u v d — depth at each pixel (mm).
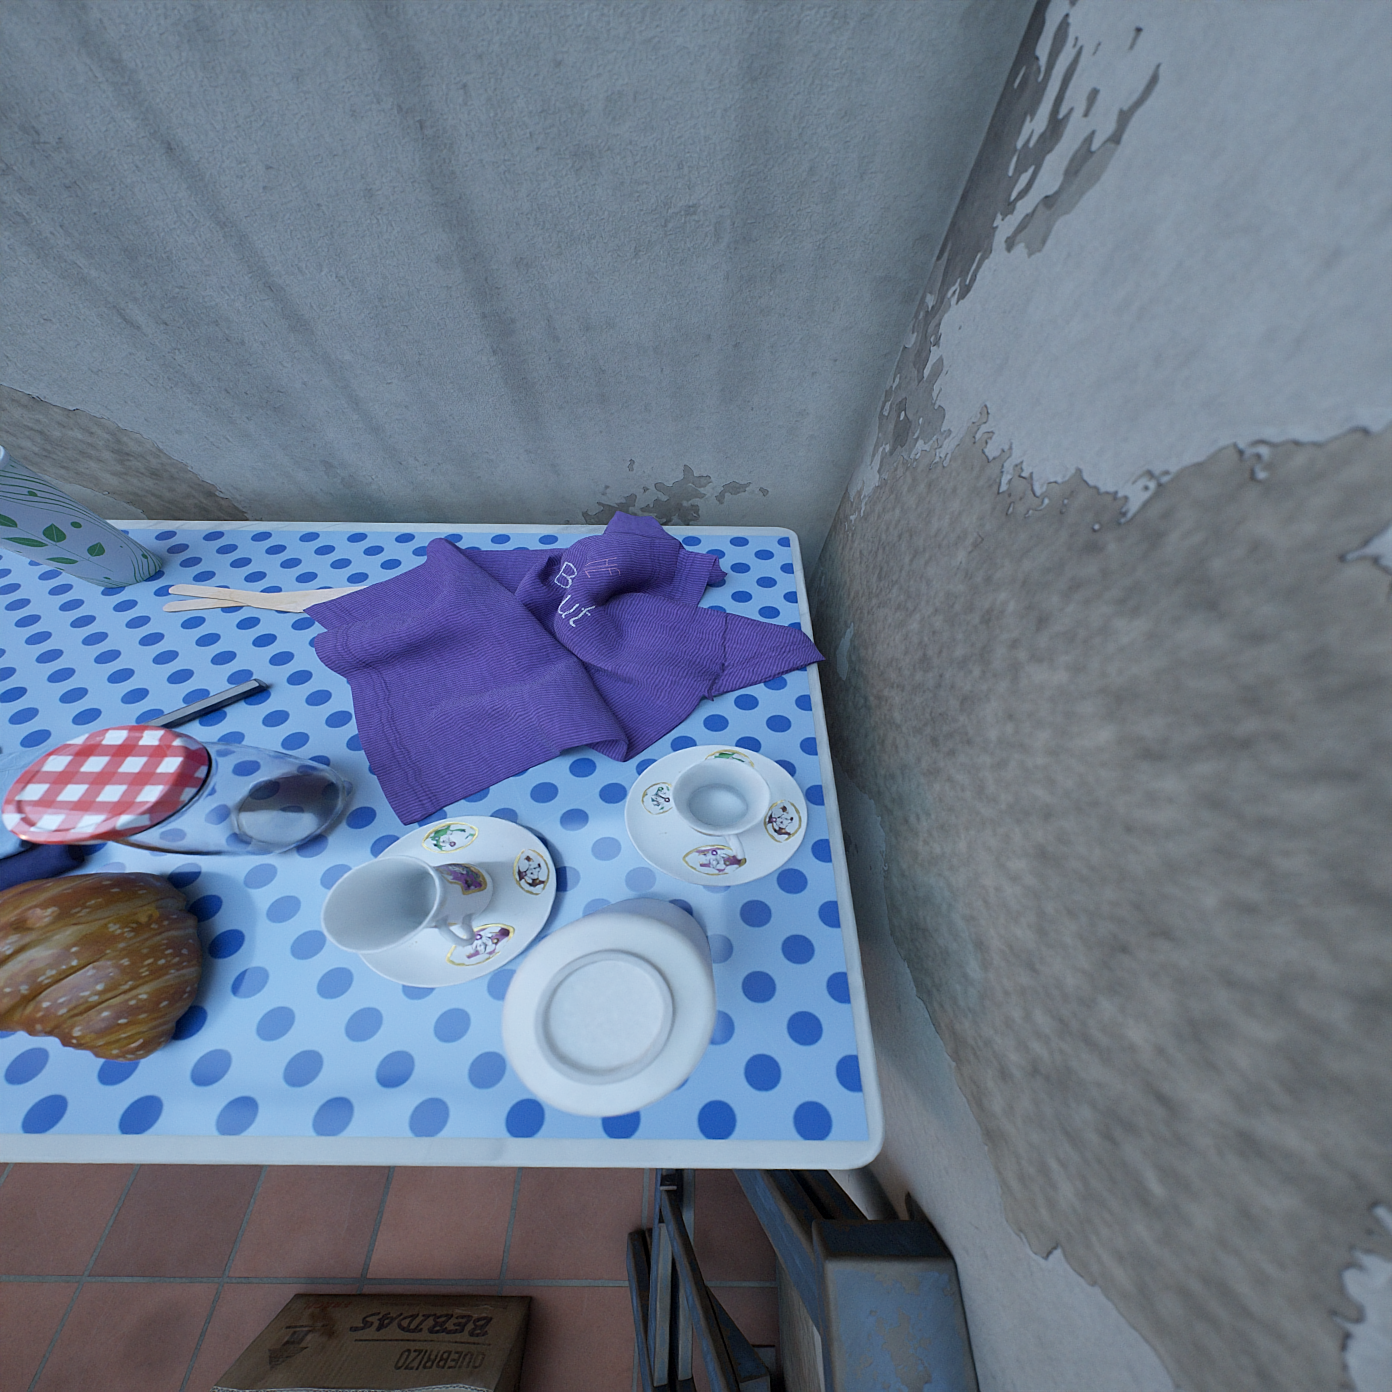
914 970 265
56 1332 625
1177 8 125
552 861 251
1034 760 173
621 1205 693
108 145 218
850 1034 221
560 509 439
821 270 261
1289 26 101
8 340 300
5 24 187
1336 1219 90
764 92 201
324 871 259
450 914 211
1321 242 95
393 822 274
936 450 251
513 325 289
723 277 265
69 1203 690
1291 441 99
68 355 309
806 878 259
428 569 381
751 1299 645
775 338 295
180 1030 220
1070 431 159
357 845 267
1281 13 102
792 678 331
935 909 243
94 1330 626
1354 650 89
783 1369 613
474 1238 674
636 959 156
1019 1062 178
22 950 195
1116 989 138
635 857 264
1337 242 92
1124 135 140
